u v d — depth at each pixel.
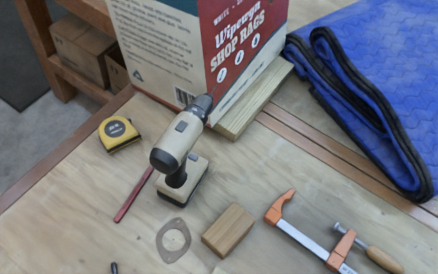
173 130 0.728
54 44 1.759
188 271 0.835
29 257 0.824
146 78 1.004
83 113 2.152
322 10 1.323
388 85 0.962
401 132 0.922
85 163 0.950
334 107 1.070
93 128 1.003
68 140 0.979
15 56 2.314
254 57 1.010
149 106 1.055
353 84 1.002
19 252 0.828
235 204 0.890
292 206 0.934
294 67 1.153
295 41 1.117
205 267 0.843
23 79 2.230
